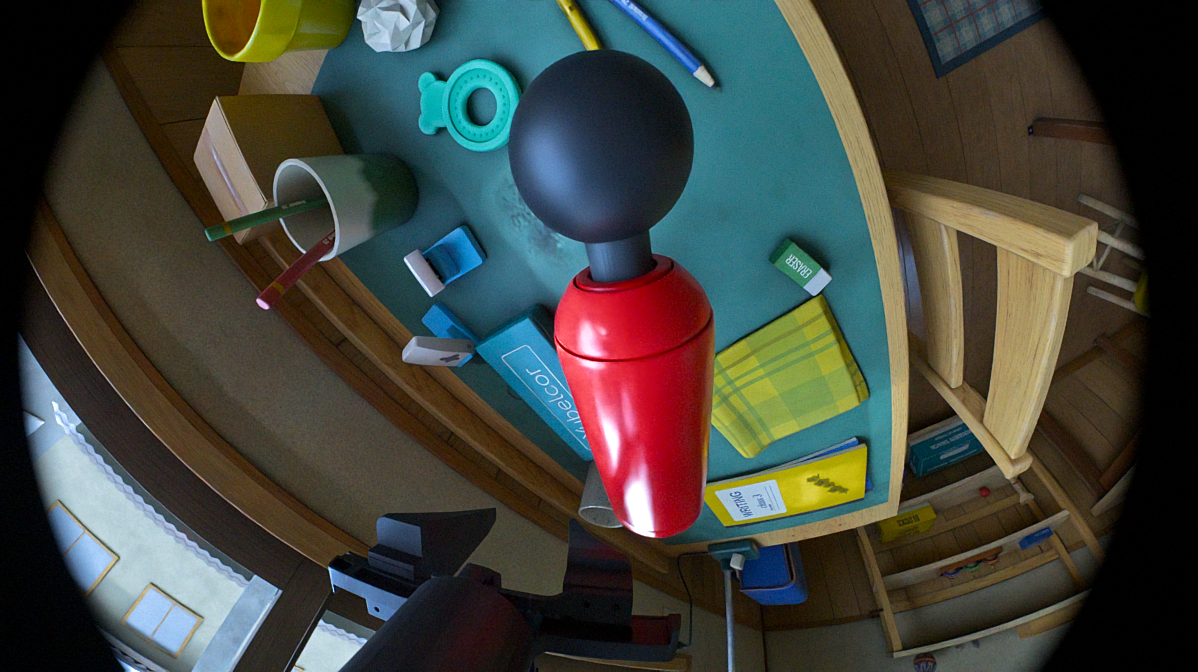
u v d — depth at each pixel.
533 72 0.177
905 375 0.248
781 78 0.147
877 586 0.747
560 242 0.254
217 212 0.234
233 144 0.140
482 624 0.075
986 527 0.670
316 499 0.242
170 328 0.175
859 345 0.244
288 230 0.186
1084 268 0.379
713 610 0.769
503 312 0.313
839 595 0.954
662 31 0.143
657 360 0.075
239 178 0.158
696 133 0.183
